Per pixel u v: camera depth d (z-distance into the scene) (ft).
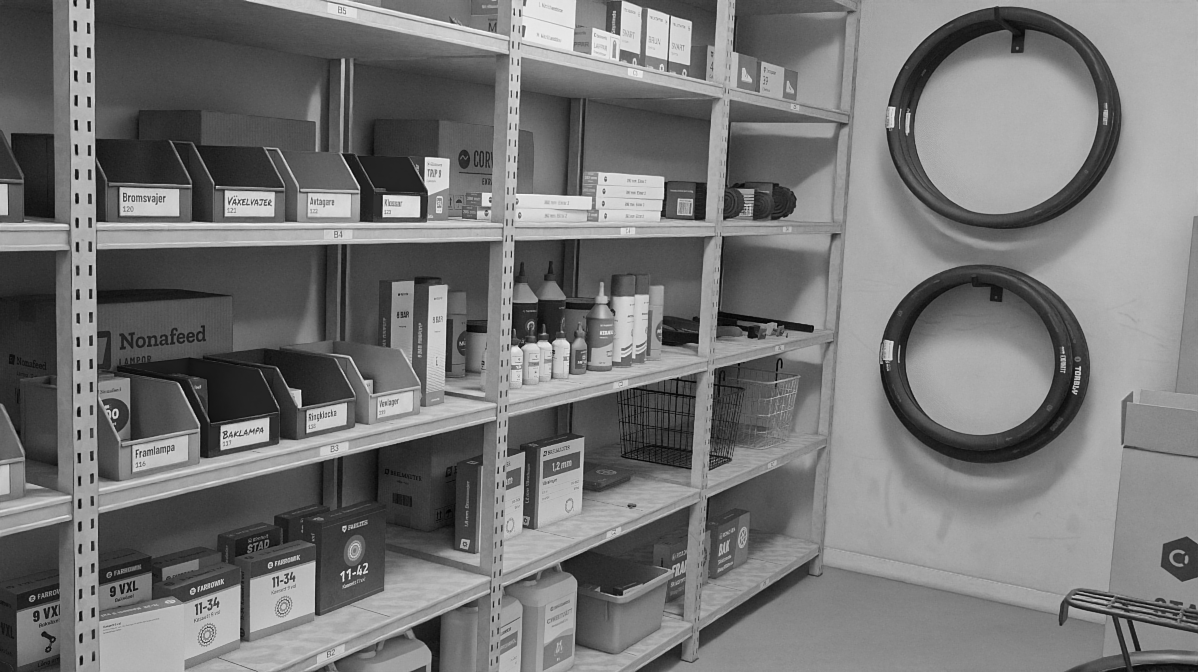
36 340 6.530
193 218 6.215
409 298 8.256
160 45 7.638
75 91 5.290
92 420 5.534
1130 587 9.455
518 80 8.088
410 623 7.716
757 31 14.550
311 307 9.012
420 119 8.953
